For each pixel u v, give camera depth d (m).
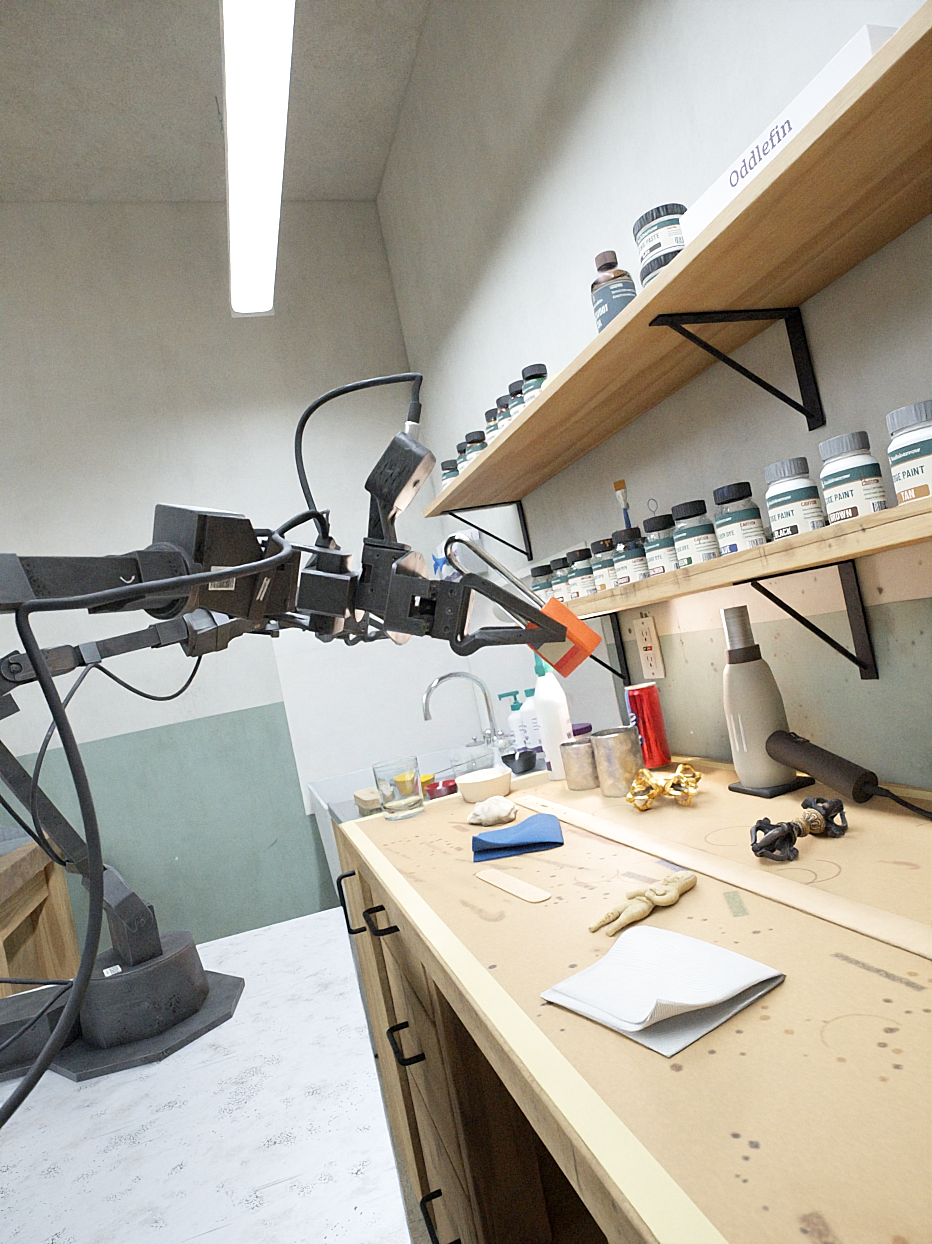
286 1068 0.672
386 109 2.085
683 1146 0.360
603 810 1.044
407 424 0.508
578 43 1.229
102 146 2.015
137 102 1.895
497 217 1.639
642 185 1.139
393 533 0.516
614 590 1.064
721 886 0.678
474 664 2.388
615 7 1.122
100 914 0.300
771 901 0.622
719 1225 0.311
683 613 1.249
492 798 1.115
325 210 2.431
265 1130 0.583
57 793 2.066
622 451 1.336
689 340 0.937
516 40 1.418
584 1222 0.966
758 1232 0.304
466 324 1.929
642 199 1.145
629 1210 0.330
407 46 1.886
